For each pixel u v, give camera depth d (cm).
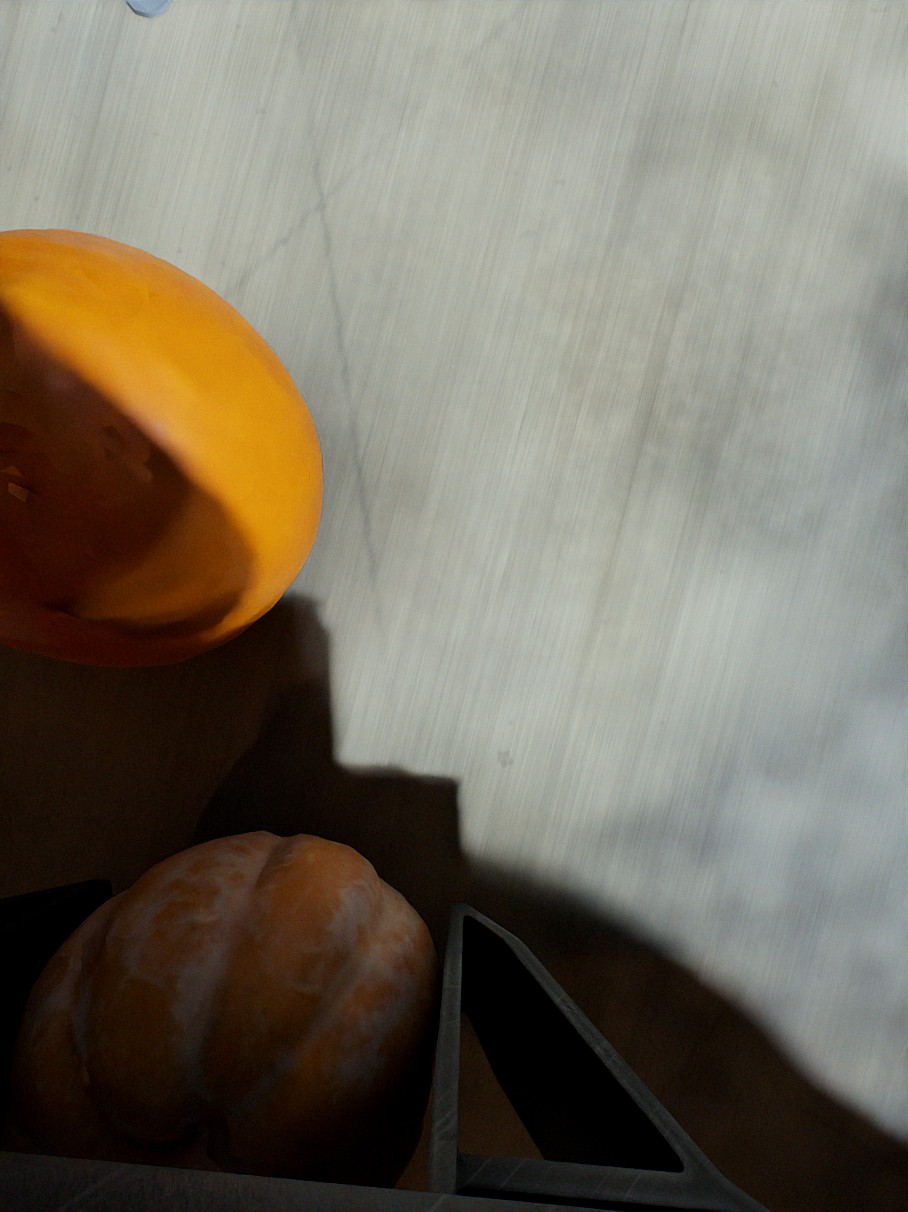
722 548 9.7
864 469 9.8
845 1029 9.8
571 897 9.6
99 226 9.3
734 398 9.7
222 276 9.4
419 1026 6.4
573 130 9.6
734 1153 9.7
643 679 9.7
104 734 9.4
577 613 9.6
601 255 9.6
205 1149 5.7
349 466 9.5
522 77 9.5
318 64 9.4
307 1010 5.9
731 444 9.7
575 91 9.6
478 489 9.6
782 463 9.7
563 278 9.6
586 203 9.6
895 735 9.8
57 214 9.3
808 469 9.7
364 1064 5.8
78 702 9.4
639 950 9.7
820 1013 9.8
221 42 9.4
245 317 9.4
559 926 9.6
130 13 9.3
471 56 9.5
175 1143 5.6
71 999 5.9
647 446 9.6
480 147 9.5
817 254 9.7
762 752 9.7
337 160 9.5
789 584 9.7
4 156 9.3
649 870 9.7
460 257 9.5
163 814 9.4
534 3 9.5
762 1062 9.8
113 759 9.4
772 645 9.7
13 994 6.6
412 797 9.5
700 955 9.7
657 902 9.7
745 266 9.7
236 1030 5.5
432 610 9.5
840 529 9.7
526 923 9.6
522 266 9.6
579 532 9.6
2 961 6.4
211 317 5.8
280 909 6.4
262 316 9.4
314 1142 5.5
